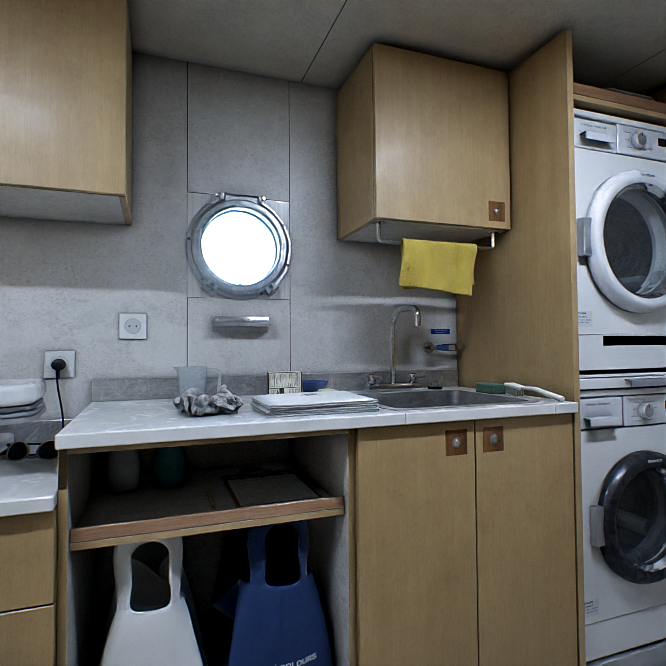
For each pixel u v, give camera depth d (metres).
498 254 1.778
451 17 1.464
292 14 1.445
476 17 1.464
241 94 1.747
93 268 1.565
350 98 1.730
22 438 1.472
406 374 1.926
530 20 1.480
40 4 1.225
